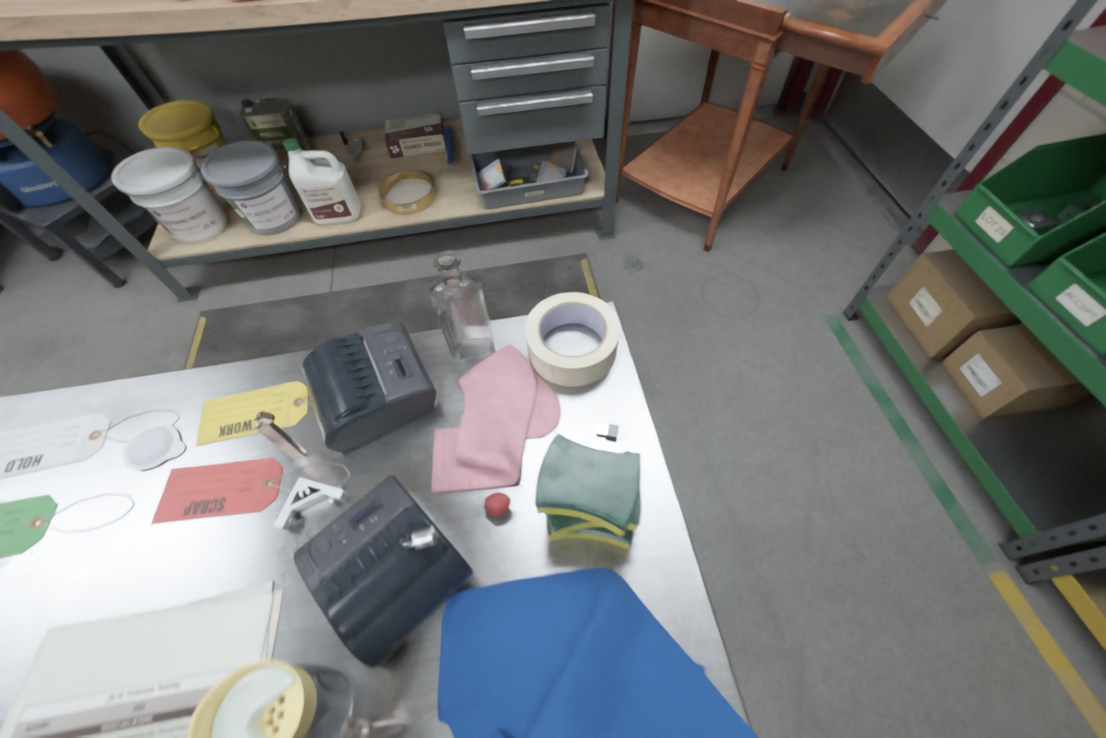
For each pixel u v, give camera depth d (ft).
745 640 3.951
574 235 6.641
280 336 5.744
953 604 4.069
